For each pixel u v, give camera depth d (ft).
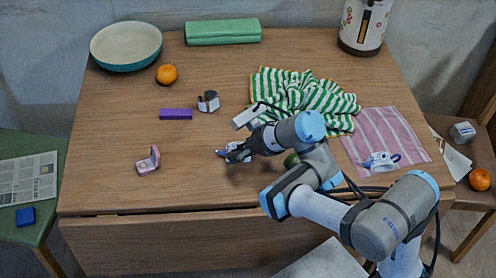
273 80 4.212
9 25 4.596
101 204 3.308
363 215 2.242
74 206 3.283
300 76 4.151
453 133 5.183
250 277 5.478
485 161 4.985
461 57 5.652
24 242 4.090
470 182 4.670
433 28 5.247
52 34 4.770
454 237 5.924
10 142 4.911
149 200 3.353
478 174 4.599
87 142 3.713
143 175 3.503
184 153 3.674
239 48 4.647
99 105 4.014
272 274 5.515
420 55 5.569
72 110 5.684
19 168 4.653
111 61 4.414
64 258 5.516
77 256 3.634
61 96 5.479
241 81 4.296
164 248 3.648
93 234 3.381
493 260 5.679
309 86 3.961
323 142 2.859
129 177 3.488
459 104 6.368
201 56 4.535
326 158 2.832
